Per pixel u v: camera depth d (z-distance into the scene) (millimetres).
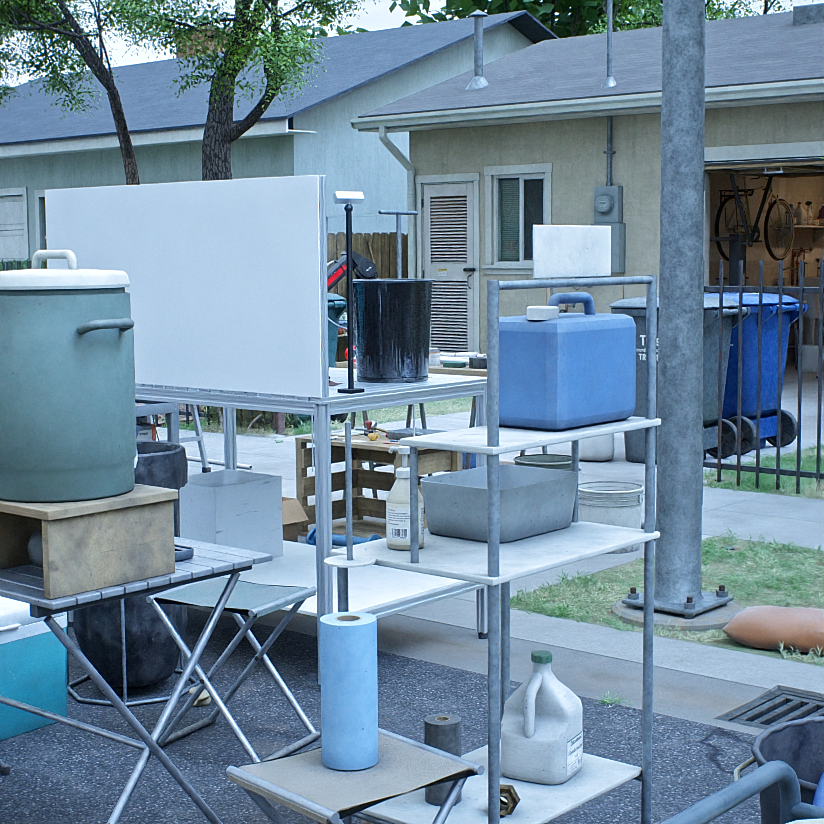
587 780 3127
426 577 5038
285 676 4685
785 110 13465
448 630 5238
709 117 13972
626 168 14614
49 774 3815
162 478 4378
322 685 2653
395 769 2645
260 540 5322
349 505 2837
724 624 5228
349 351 4529
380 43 21473
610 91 14278
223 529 5179
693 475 5300
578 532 3132
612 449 9180
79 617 4453
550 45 18192
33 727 4167
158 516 2913
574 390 2901
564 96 14574
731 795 1660
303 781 2579
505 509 3001
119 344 2836
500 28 21389
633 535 3093
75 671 4757
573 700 3150
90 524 2788
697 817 1601
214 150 13519
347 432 2821
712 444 9177
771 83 12919
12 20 14009
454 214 16844
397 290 4811
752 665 4720
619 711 4300
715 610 5355
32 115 23490
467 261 16017
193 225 4684
